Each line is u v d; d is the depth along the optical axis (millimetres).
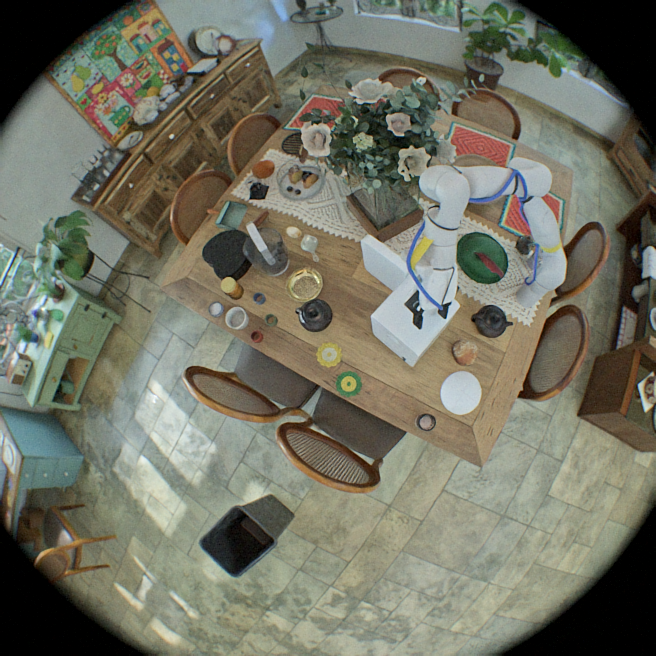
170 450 2100
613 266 1872
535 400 1118
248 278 1454
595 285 1874
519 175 591
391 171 970
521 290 1162
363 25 2574
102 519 2023
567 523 1475
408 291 1044
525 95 2400
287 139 1644
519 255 1265
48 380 1896
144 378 2289
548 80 2039
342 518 1800
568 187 1308
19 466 1464
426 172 587
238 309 1382
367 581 1640
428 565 1608
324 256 1418
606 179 2065
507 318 1209
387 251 1094
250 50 2049
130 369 2334
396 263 1077
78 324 2059
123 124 1830
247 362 1682
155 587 1794
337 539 1763
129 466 2117
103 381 2357
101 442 2213
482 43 1921
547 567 1403
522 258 1259
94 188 1765
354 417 1518
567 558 1380
